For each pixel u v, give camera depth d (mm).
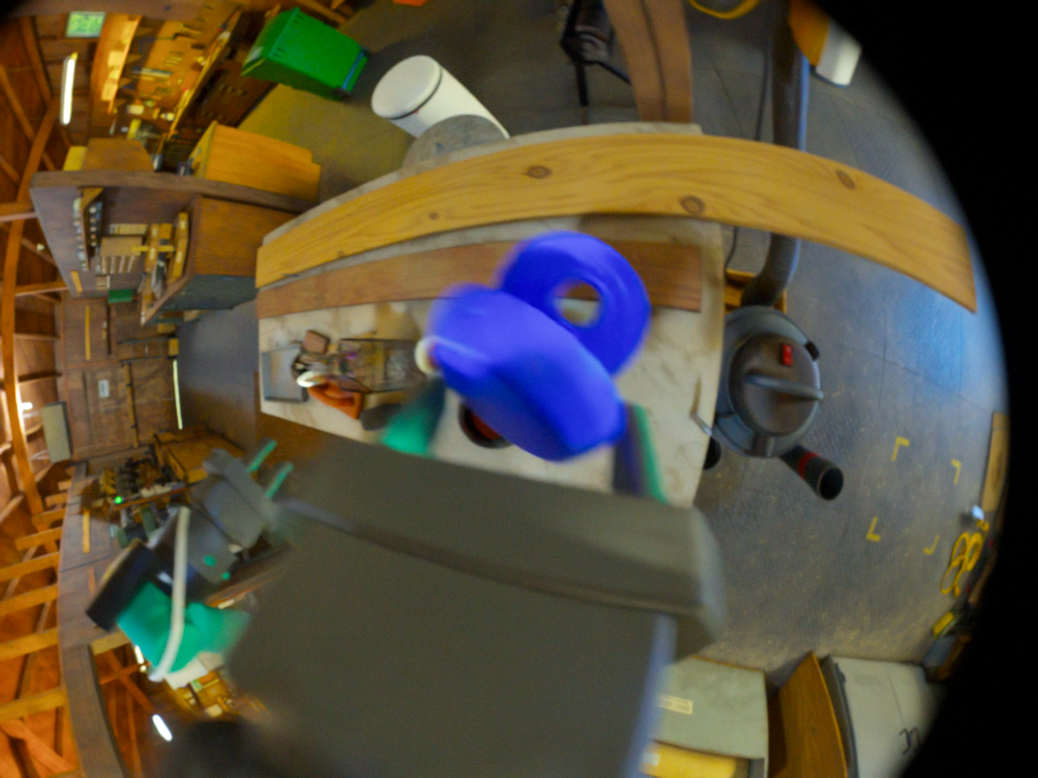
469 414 558
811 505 642
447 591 54
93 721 728
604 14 147
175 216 1545
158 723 2220
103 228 1321
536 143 371
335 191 1853
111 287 2808
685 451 365
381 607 53
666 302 331
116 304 4128
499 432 128
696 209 266
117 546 2244
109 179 877
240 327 3035
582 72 625
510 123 1075
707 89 468
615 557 50
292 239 792
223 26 1128
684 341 341
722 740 524
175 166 3582
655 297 339
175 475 2941
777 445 464
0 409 1812
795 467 433
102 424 4422
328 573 60
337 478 75
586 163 337
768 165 166
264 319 984
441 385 131
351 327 727
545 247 133
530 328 80
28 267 2051
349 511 68
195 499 303
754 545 819
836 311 470
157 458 3595
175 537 266
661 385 374
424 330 605
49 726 990
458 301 97
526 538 57
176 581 238
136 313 4494
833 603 516
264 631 51
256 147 1491
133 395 4854
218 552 288
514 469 544
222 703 4192
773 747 419
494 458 565
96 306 3821
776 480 750
